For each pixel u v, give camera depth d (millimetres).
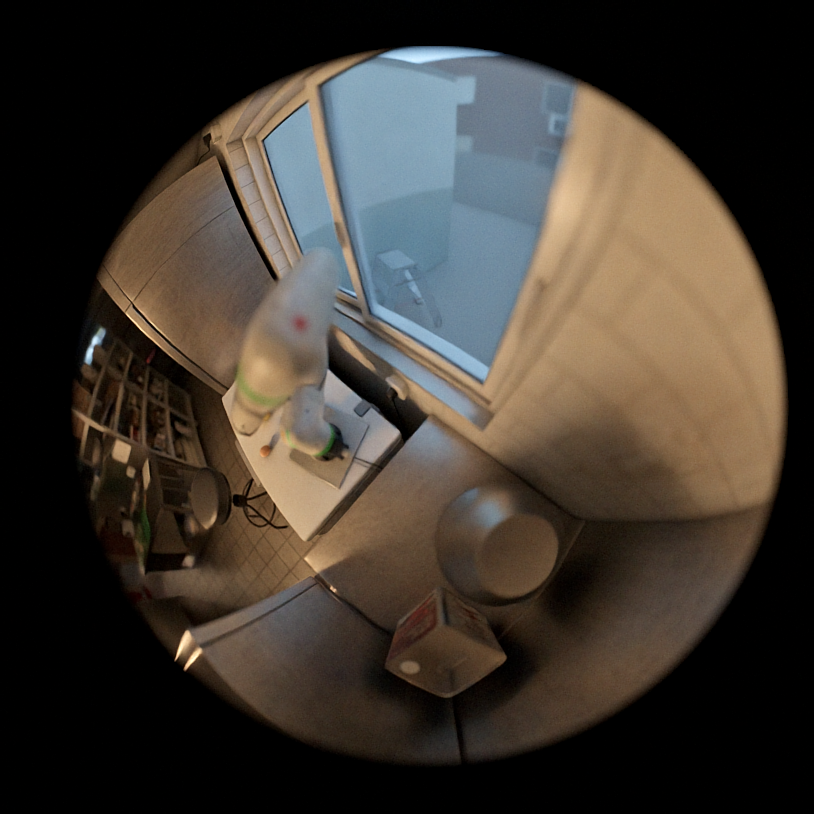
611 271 127
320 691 123
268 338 204
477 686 253
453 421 743
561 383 289
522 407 408
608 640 148
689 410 130
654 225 61
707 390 97
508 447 595
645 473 249
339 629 380
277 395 280
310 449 599
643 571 220
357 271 563
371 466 751
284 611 308
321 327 273
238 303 735
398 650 309
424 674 256
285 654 176
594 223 134
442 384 699
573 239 178
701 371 97
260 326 204
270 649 162
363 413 816
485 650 291
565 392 295
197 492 691
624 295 134
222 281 582
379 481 720
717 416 91
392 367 741
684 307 84
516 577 383
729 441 77
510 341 410
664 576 155
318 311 264
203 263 436
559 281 231
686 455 156
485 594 379
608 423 264
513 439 537
